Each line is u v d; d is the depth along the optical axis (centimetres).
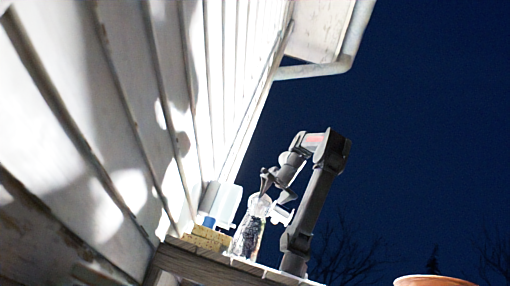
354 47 241.0
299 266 108.9
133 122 67.8
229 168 187.7
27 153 40.0
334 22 225.8
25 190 41.9
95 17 45.8
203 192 152.1
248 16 127.3
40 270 48.4
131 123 68.4
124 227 78.8
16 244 41.7
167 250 105.3
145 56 64.7
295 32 243.5
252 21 134.6
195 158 121.3
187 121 99.9
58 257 53.5
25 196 43.0
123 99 61.8
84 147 54.4
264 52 182.7
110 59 53.0
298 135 145.5
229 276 103.2
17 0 30.3
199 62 93.5
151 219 94.2
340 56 252.8
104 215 66.9
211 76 106.2
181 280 156.0
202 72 99.2
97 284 37.2
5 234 39.2
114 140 62.2
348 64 244.5
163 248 105.5
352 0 205.0
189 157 112.0
